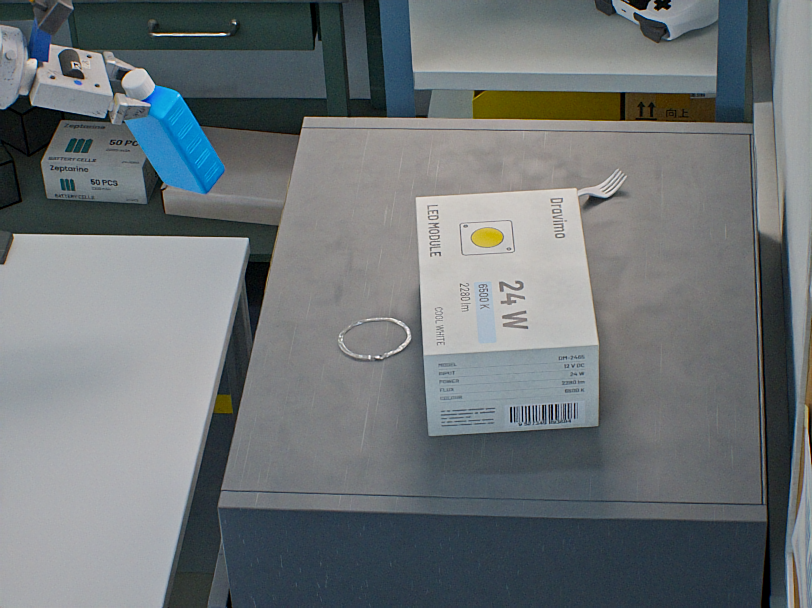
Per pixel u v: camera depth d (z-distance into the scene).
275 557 2.153
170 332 3.000
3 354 2.983
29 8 3.908
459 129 2.561
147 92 2.692
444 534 2.114
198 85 4.669
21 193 4.427
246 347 3.214
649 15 2.837
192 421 2.864
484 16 2.924
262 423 2.204
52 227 4.338
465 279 2.196
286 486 2.136
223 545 2.151
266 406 2.223
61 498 2.769
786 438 2.354
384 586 2.164
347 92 3.967
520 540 2.109
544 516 2.088
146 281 3.084
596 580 2.133
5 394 2.921
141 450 2.828
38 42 2.621
